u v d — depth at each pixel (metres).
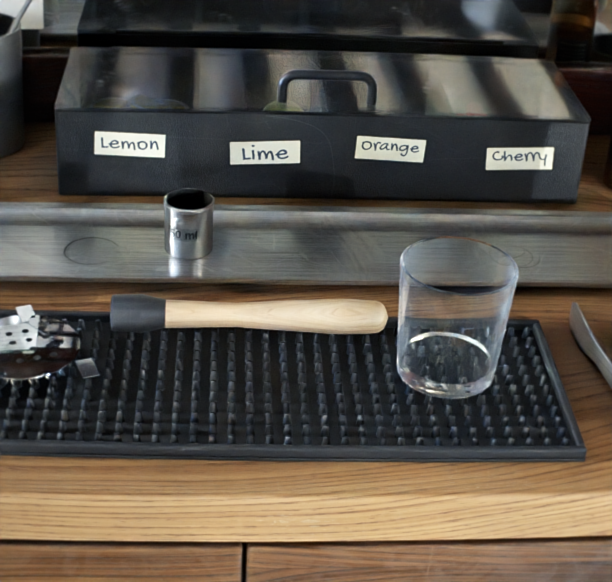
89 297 0.979
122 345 0.919
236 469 0.808
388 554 0.818
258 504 0.788
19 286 0.988
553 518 0.812
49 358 0.863
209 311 0.912
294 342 0.935
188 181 1.126
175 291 0.994
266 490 0.792
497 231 1.099
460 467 0.822
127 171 1.117
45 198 1.120
